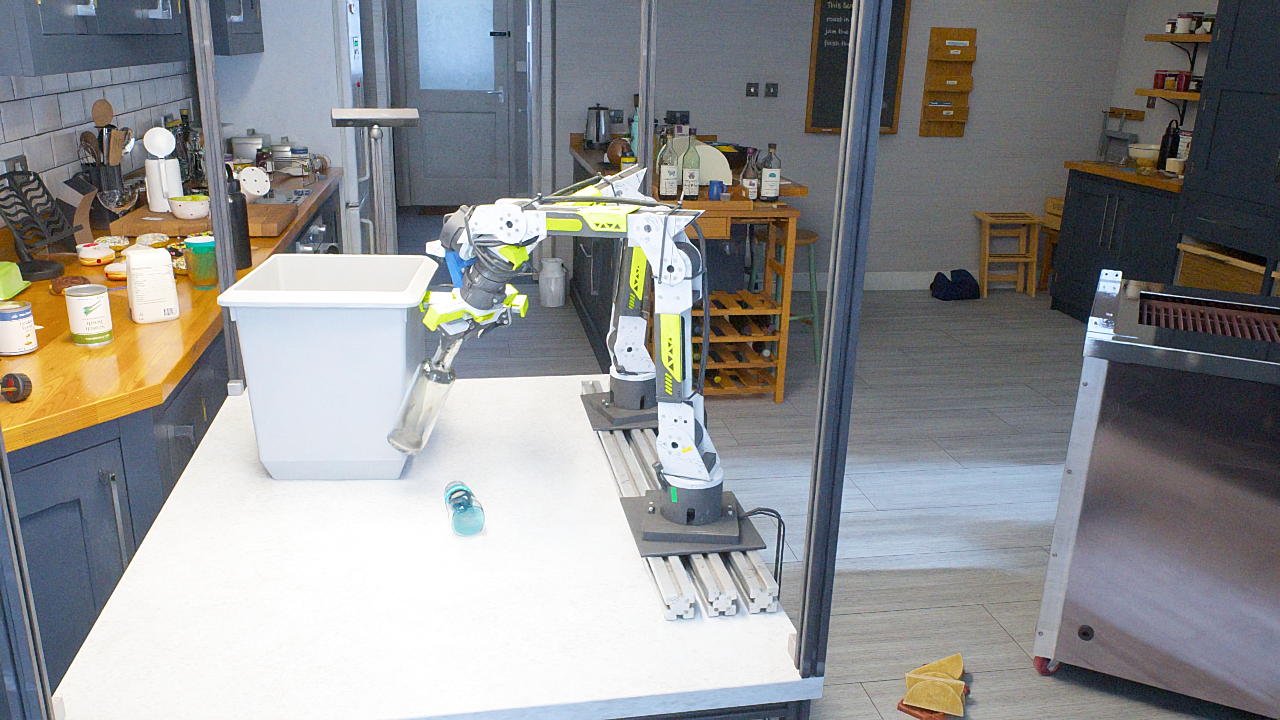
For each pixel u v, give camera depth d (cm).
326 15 448.7
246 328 160.9
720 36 586.7
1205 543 223.6
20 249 249.6
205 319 220.4
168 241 291.4
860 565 308.0
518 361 489.7
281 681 119.5
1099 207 566.2
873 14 99.5
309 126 462.1
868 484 364.8
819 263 642.1
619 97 587.6
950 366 502.1
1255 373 209.3
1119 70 633.4
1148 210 525.8
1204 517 222.2
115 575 182.8
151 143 310.0
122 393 175.1
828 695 246.2
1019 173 646.5
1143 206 528.3
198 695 116.5
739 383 467.9
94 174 305.9
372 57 577.9
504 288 152.4
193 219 307.4
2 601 101.3
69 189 272.6
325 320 161.4
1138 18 614.4
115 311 224.4
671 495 147.2
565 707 117.5
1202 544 224.0
